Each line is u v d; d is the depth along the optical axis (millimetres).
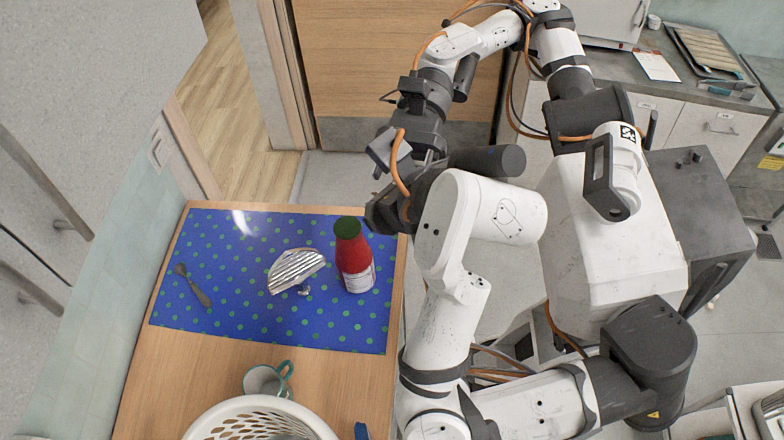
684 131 1546
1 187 289
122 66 439
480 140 2332
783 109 1405
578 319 576
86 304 756
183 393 860
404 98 737
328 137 2415
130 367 890
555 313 617
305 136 2450
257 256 1055
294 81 2132
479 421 463
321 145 2473
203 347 923
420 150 735
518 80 1693
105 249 823
